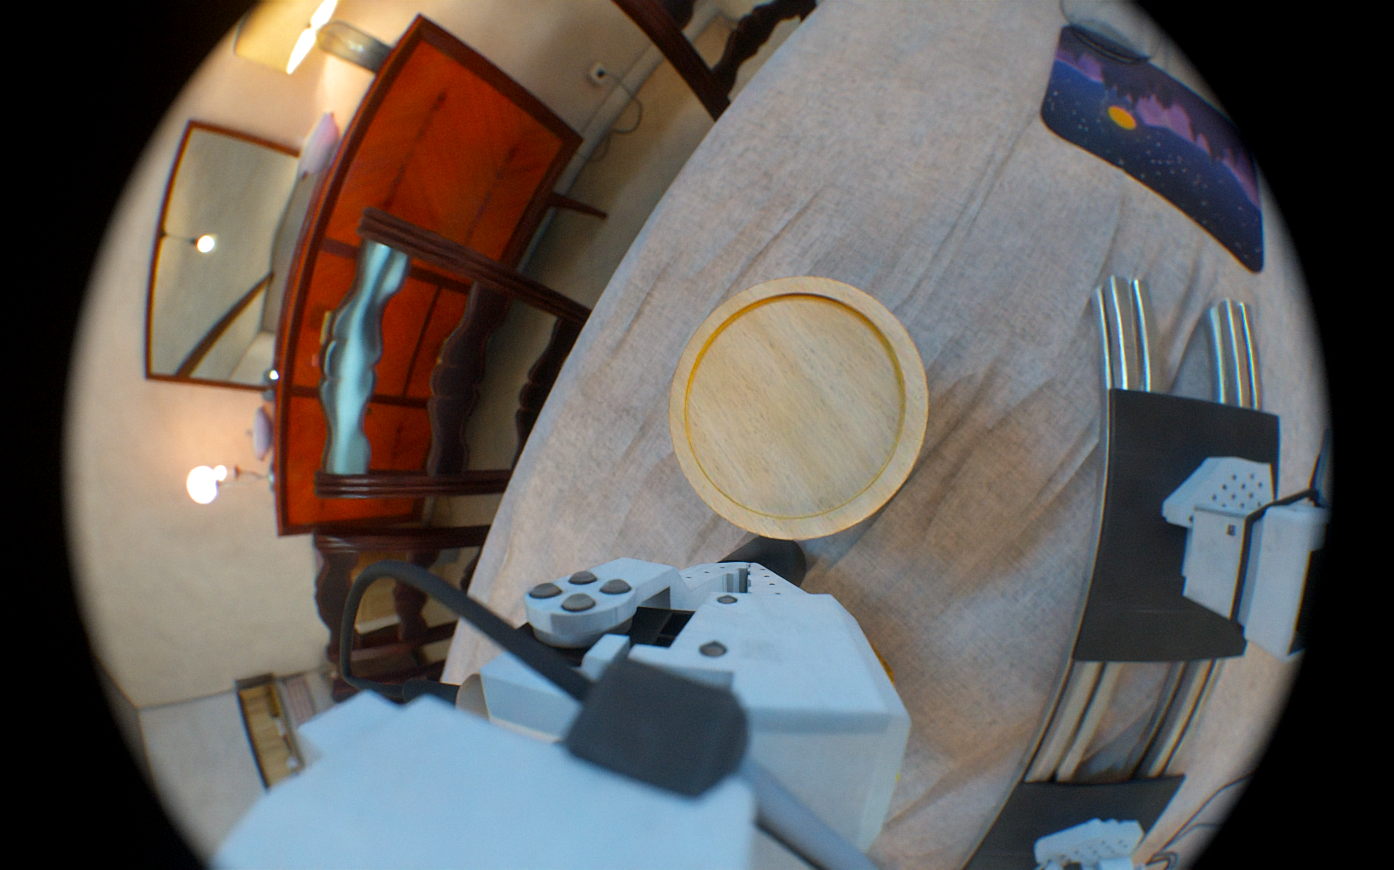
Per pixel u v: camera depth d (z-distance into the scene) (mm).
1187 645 86
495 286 491
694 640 52
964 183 177
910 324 205
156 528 600
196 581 859
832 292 144
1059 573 160
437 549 658
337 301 784
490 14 656
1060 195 144
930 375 201
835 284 143
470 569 795
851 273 222
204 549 881
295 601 1522
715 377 174
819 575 237
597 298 1356
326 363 362
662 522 298
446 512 2034
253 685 1363
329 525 478
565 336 656
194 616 865
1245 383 68
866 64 188
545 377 673
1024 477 173
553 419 332
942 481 199
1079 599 149
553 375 686
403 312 989
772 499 161
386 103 517
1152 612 104
